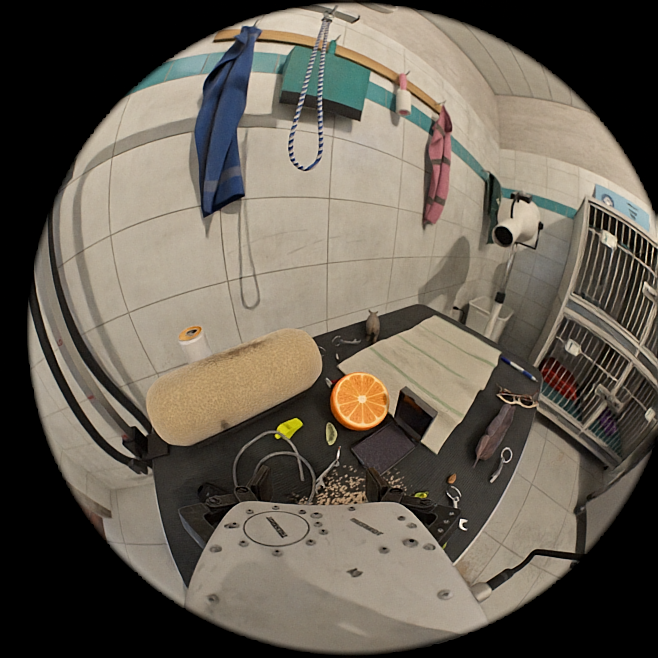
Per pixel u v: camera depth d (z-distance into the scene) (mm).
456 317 1503
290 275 536
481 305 1561
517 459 234
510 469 221
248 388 263
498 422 283
